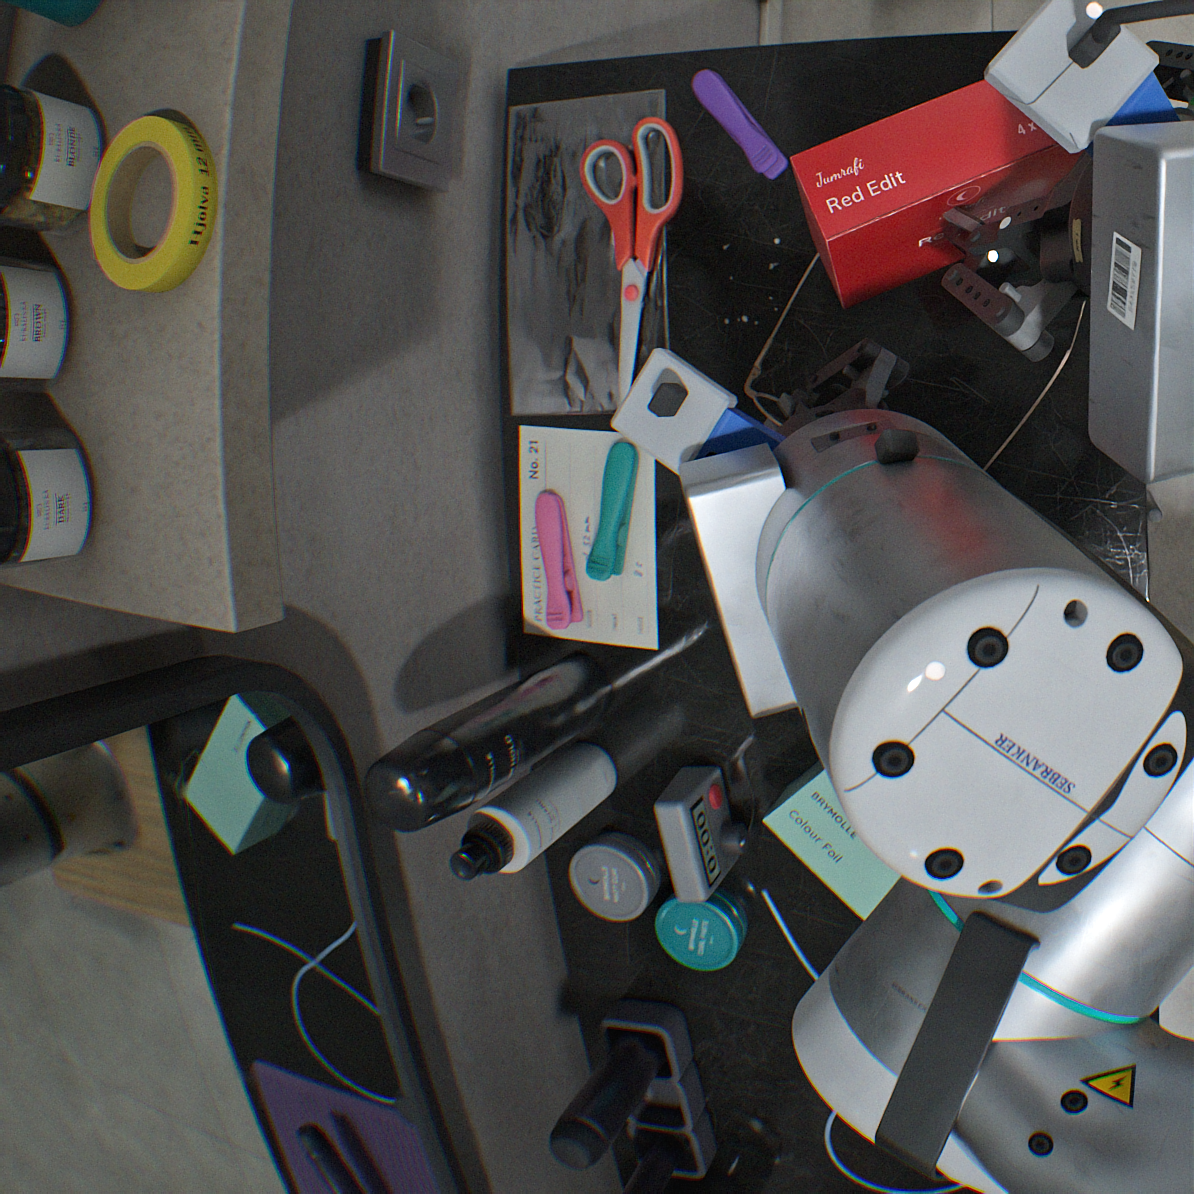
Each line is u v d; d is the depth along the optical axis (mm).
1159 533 1508
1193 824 316
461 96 709
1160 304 298
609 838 684
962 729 261
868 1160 674
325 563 522
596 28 948
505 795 584
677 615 716
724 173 744
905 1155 287
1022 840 271
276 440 490
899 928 328
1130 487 725
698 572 719
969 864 267
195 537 283
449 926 570
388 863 523
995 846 269
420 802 462
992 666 263
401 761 468
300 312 520
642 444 410
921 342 734
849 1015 315
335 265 556
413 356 640
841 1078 303
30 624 295
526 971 652
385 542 587
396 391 617
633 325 727
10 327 255
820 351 733
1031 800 271
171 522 283
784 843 701
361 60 581
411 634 602
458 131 706
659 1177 592
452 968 559
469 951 585
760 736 709
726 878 698
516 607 716
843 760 256
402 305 630
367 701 541
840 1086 302
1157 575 1503
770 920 695
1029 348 425
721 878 652
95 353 289
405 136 601
